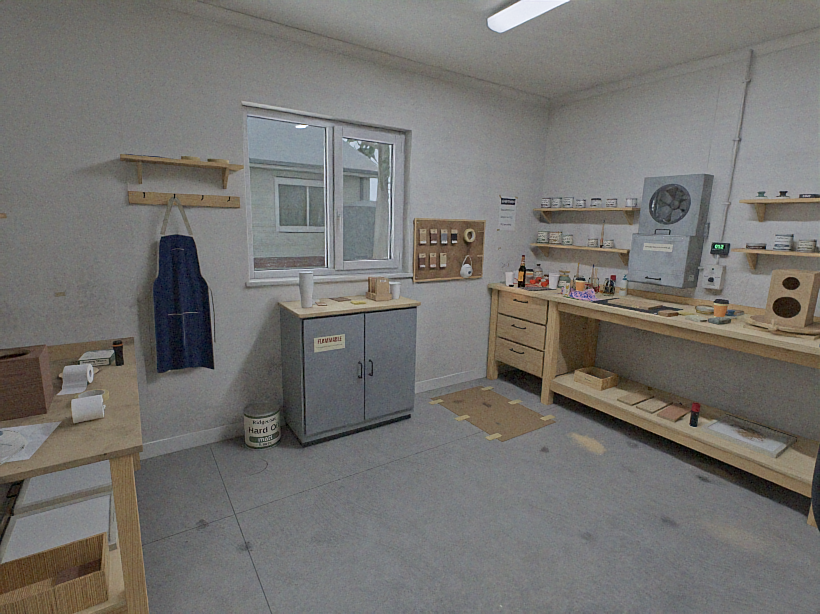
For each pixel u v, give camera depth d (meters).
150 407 2.512
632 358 3.460
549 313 3.347
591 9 2.234
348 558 1.834
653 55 2.808
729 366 2.896
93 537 1.452
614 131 3.426
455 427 3.032
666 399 3.035
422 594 1.667
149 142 2.290
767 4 2.136
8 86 1.958
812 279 2.164
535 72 3.183
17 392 1.390
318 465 2.518
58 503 1.771
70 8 2.029
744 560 1.885
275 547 1.884
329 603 1.617
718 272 2.849
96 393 1.587
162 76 2.272
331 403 2.710
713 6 2.169
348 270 3.178
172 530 1.968
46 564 1.390
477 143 3.528
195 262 2.468
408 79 3.078
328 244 3.066
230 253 2.612
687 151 2.999
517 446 2.797
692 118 2.956
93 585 1.307
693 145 2.965
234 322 2.695
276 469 2.466
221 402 2.735
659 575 1.791
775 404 2.703
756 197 2.595
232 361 2.729
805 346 2.051
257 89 2.538
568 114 3.760
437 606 1.617
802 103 2.478
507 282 3.730
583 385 3.306
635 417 2.853
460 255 3.605
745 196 2.742
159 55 2.249
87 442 1.268
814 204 2.472
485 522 2.078
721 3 2.139
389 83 3.001
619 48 2.713
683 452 2.780
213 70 2.397
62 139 2.093
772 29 2.399
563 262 3.932
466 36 2.601
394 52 2.880
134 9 2.160
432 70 3.150
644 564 1.847
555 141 3.894
